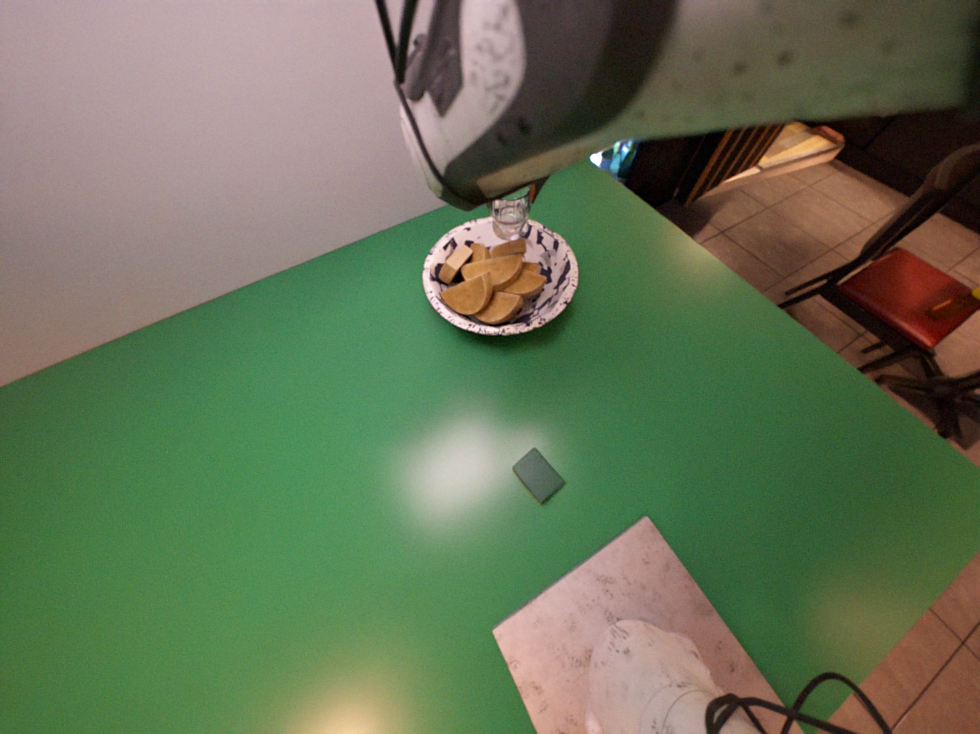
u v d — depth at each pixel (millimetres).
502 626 450
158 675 450
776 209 2079
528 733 410
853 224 1989
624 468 562
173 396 663
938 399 1392
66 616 487
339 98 608
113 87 462
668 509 528
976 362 1516
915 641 1050
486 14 82
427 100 157
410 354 690
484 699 427
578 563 497
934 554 483
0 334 619
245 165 615
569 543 511
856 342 1592
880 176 2158
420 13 572
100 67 442
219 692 440
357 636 464
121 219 581
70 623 483
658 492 541
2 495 579
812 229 1980
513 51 81
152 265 664
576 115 78
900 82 53
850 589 468
